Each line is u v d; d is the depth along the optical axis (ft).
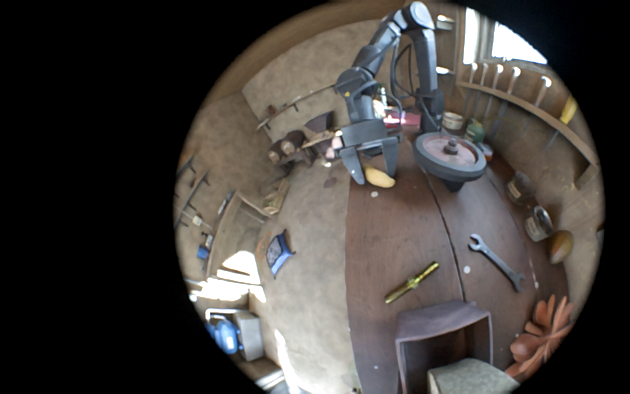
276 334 1.653
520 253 0.470
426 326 0.260
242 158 2.902
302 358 1.339
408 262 0.583
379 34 0.210
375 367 0.278
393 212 0.748
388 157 0.762
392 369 0.268
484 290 0.431
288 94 3.028
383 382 0.213
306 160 5.855
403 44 1.845
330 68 2.702
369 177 0.819
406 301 0.479
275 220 4.387
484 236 0.588
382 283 0.539
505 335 0.236
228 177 2.209
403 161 1.008
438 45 0.808
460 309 0.308
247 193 3.500
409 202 0.774
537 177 0.605
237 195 2.211
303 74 2.460
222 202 1.862
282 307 2.322
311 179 5.515
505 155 0.995
